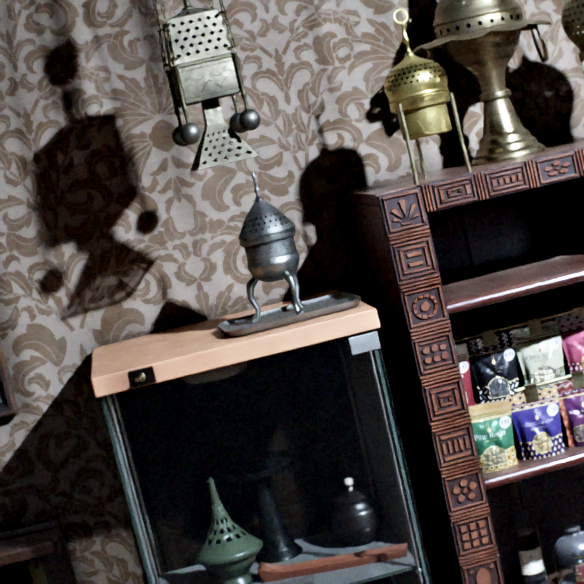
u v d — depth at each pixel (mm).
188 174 2457
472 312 2531
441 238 2512
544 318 2383
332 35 2475
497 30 2256
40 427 2465
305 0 2464
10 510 2477
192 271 2482
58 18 2402
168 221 2470
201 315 2490
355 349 2146
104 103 2436
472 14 2293
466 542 2245
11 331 2446
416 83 2201
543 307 2547
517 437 2347
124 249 2460
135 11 2426
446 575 2387
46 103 2426
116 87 2439
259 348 2122
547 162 2211
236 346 2117
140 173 2457
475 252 2523
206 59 2116
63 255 2452
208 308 2489
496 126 2357
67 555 2464
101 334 2472
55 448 2472
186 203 2467
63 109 2430
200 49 2116
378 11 2482
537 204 2530
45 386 2464
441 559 2399
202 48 2117
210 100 2155
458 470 2234
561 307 2552
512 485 2513
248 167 2480
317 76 2482
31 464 2474
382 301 2372
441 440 2226
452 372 2216
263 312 2315
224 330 2194
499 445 2273
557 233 2539
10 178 2429
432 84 2206
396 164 2513
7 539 2385
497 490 2565
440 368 2212
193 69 2115
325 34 2468
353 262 2518
